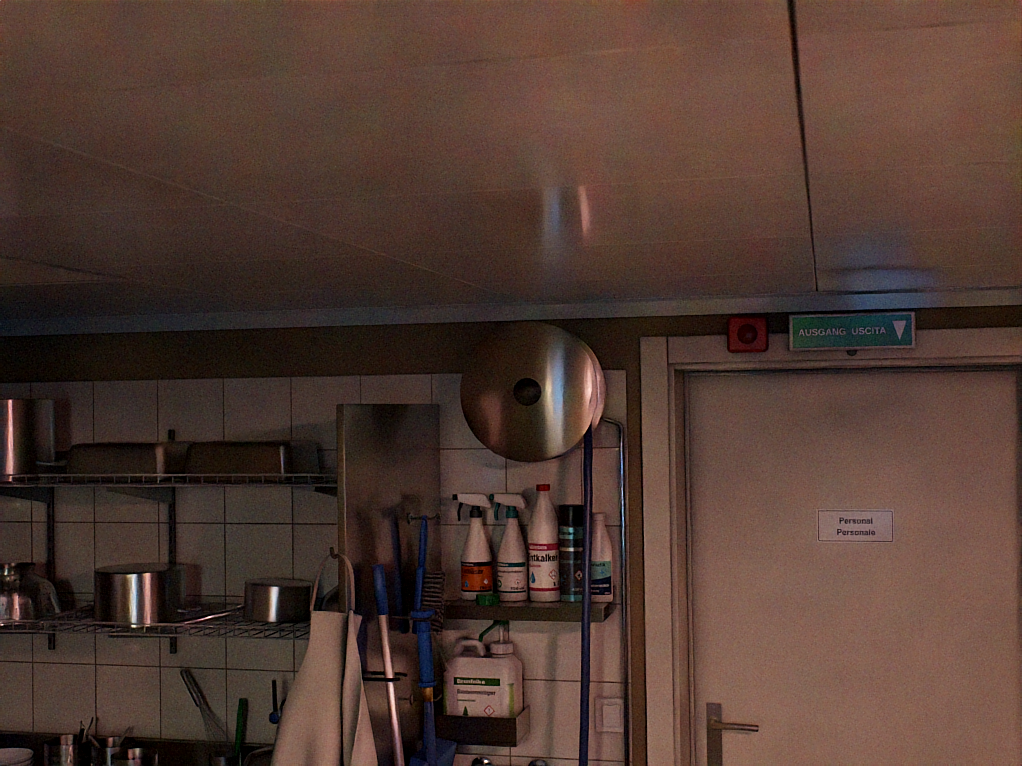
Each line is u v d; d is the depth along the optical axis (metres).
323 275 2.677
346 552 2.799
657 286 3.033
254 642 3.606
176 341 3.683
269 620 3.351
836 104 1.215
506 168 1.515
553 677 3.409
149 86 1.111
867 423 3.489
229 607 3.625
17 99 1.150
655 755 3.333
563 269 2.630
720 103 1.204
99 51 1.002
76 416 3.746
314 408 3.576
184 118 1.233
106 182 1.567
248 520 3.616
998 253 2.459
